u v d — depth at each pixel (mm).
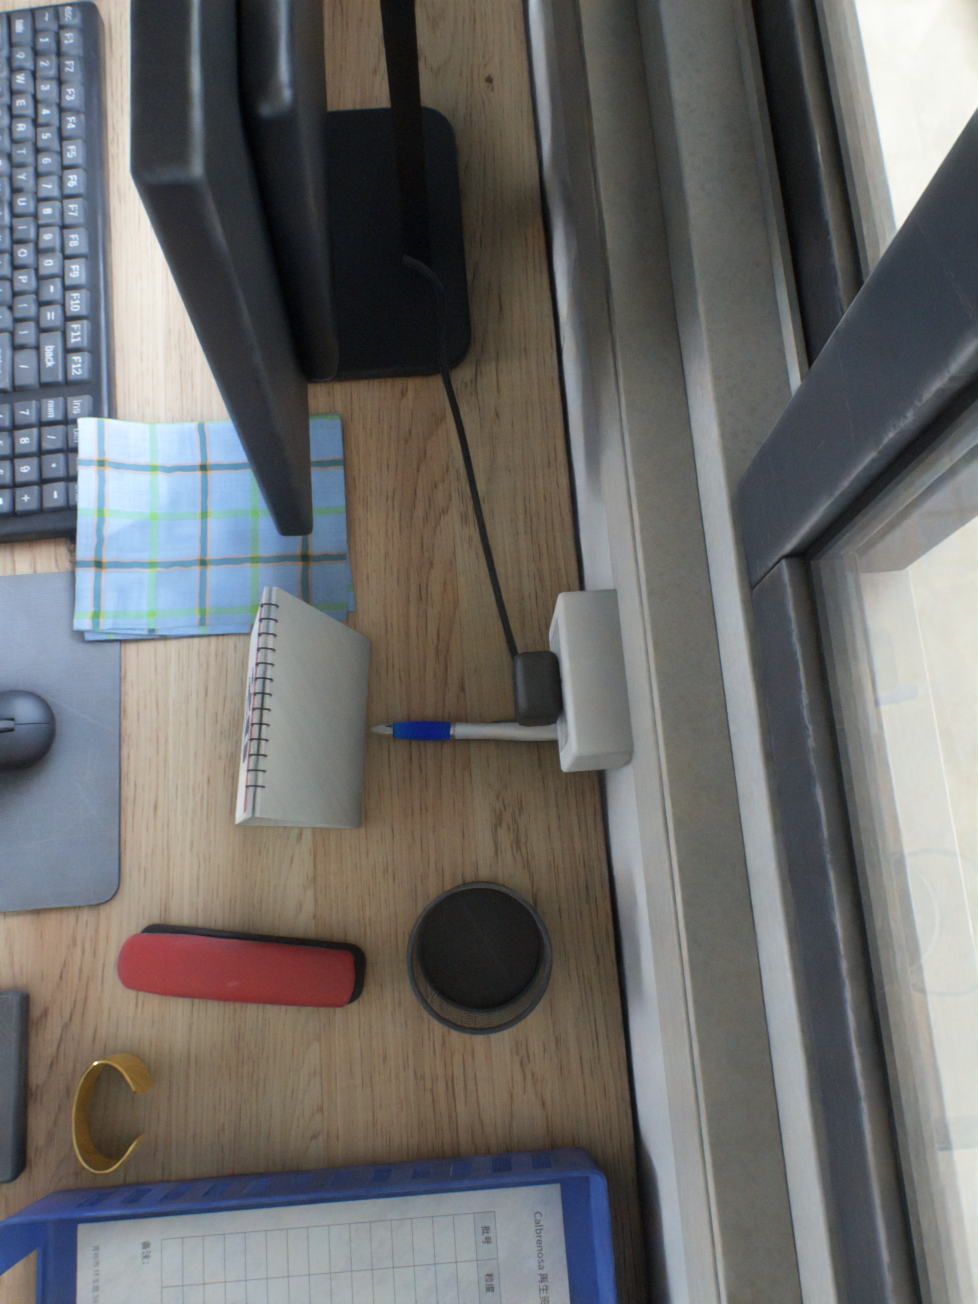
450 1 811
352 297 740
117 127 784
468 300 743
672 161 449
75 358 714
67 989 645
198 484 716
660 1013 466
